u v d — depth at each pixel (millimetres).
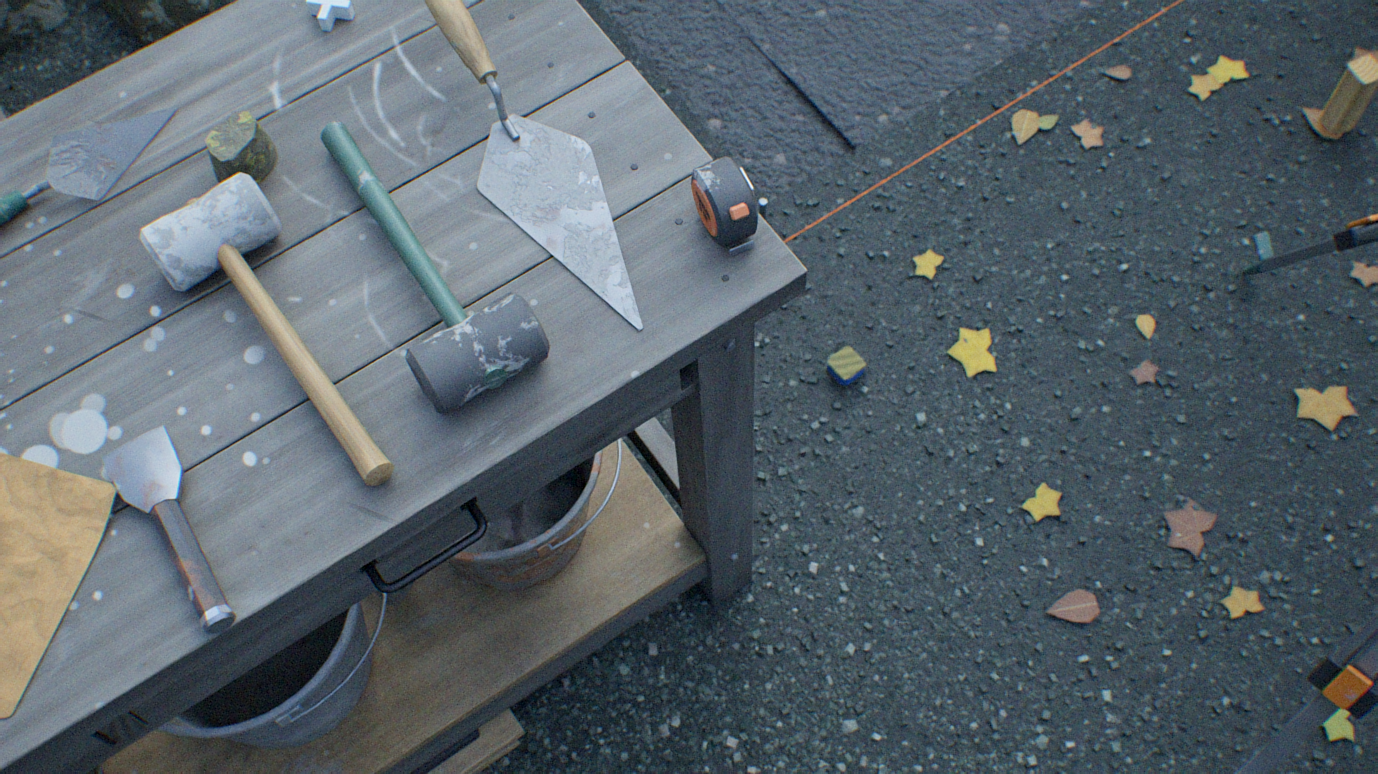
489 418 1304
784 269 1360
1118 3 2601
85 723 1207
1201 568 2127
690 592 2144
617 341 1334
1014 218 2409
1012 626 2100
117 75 1498
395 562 1404
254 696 1891
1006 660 2078
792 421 2261
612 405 1334
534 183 1413
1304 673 2051
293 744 1840
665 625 2123
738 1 2704
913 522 2178
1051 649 2082
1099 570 2132
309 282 1377
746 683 2080
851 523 2181
